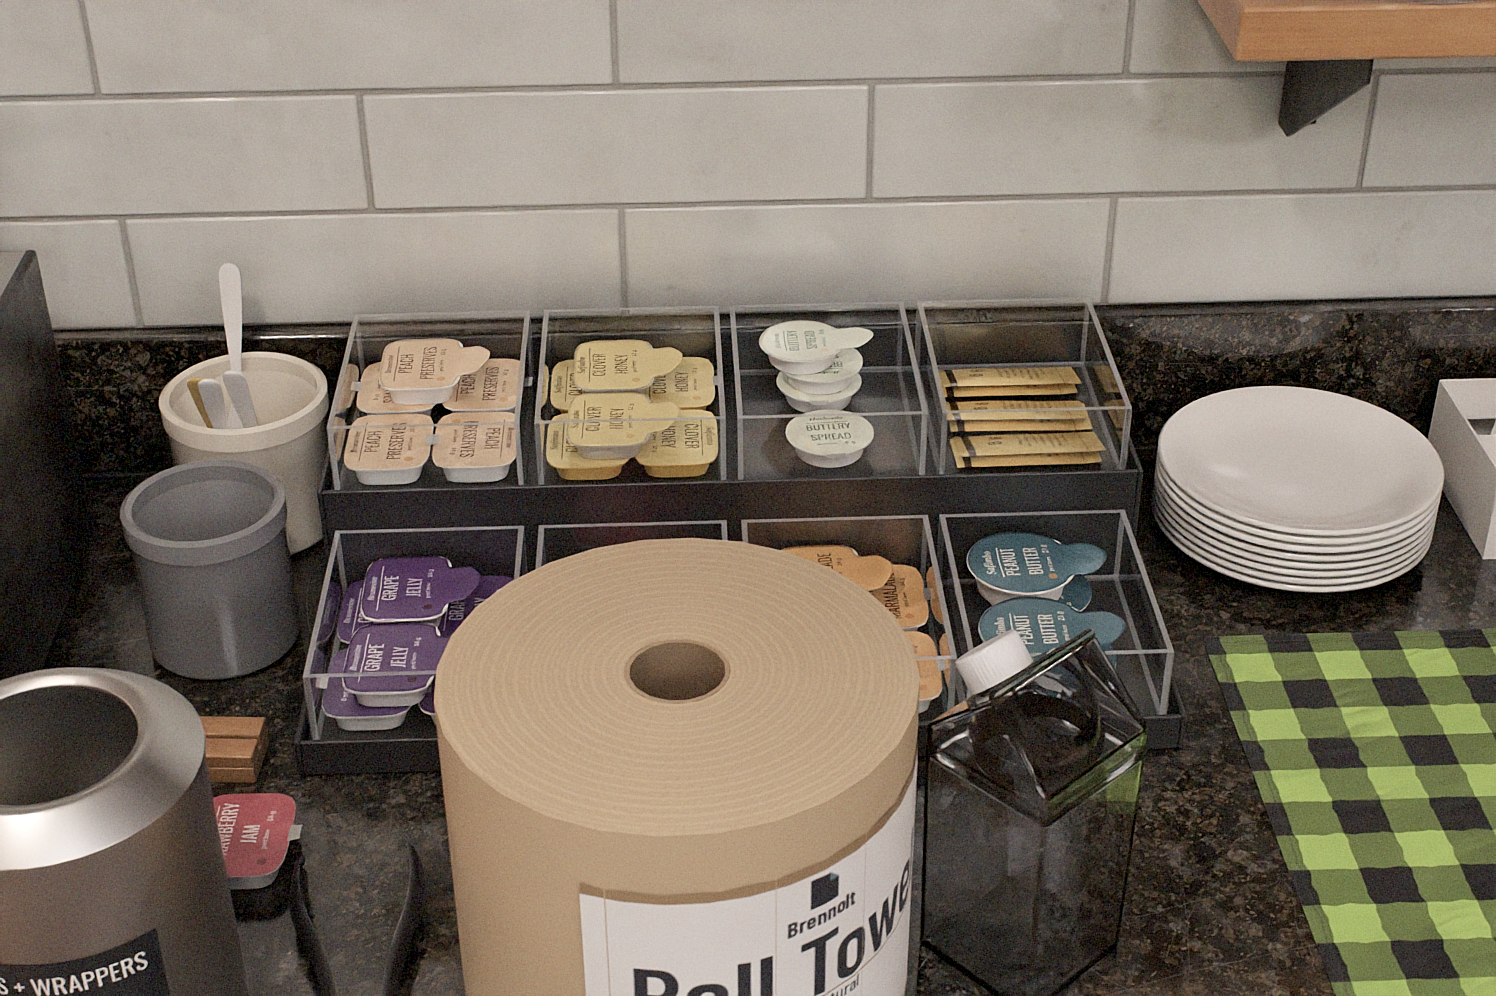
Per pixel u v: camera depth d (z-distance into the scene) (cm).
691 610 91.2
